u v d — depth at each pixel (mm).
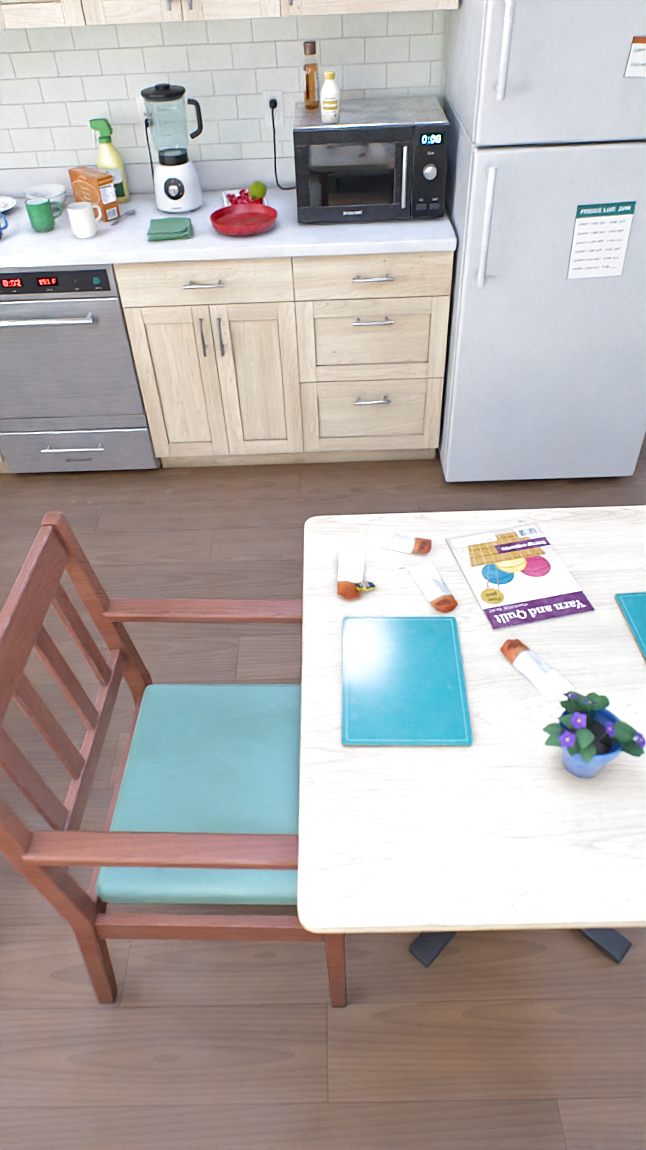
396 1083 1538
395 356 2750
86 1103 1532
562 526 1646
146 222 2662
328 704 1320
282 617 1574
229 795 1510
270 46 2605
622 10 1940
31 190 2799
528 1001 1639
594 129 2122
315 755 1245
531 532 1628
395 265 2521
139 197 2870
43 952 1750
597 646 1394
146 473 3128
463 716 1284
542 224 2293
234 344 2714
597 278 2405
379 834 1140
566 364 2606
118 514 2935
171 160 2619
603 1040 1580
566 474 2918
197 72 2654
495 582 1520
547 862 1099
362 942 1741
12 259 2475
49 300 2600
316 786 1203
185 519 2898
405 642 1410
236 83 2677
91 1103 1531
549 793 1180
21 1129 1504
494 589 1505
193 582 2640
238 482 3060
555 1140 1461
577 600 1475
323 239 2481
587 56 2006
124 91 2692
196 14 2287
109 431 2952
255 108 2730
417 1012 1631
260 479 3069
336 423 2938
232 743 1599
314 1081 1545
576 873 1086
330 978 1529
